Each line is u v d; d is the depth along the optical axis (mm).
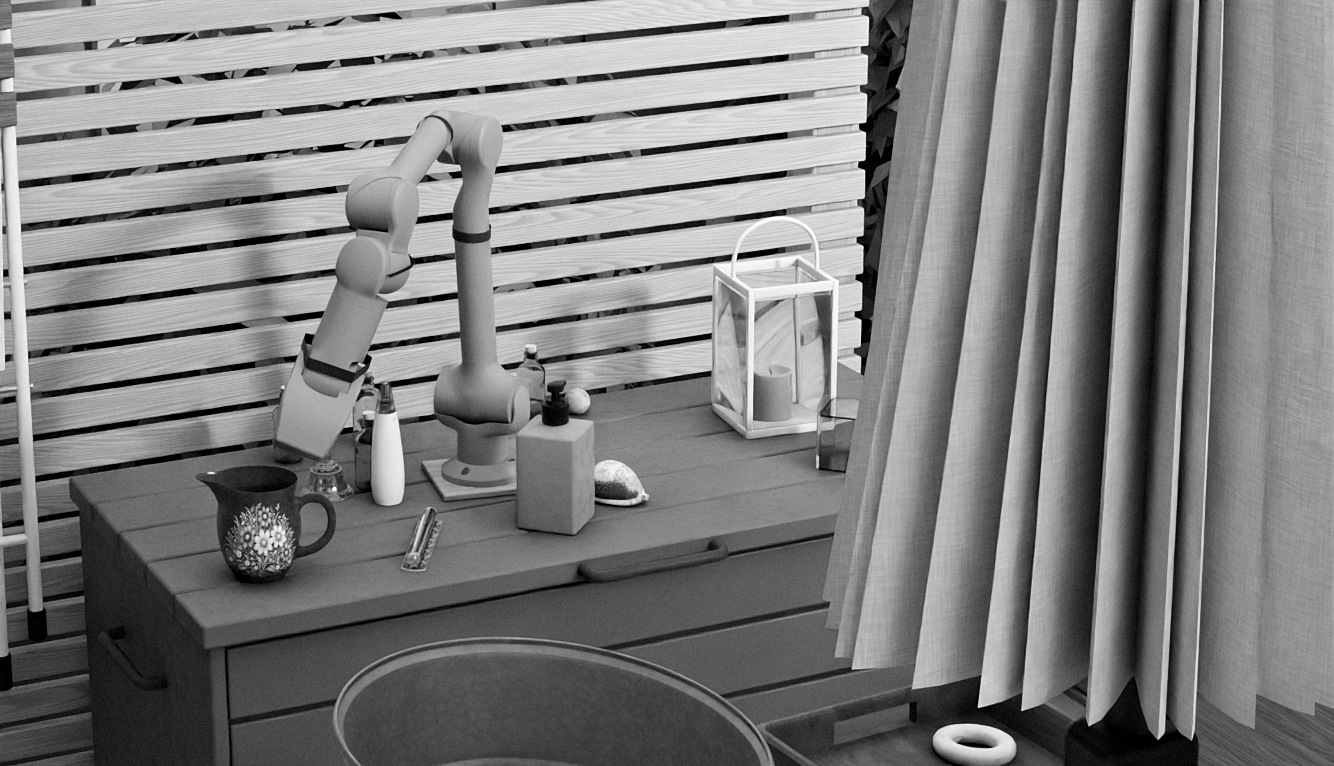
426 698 2450
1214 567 1739
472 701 2466
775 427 4060
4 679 3985
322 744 3563
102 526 3768
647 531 3723
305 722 3545
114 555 3780
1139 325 1709
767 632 3820
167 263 3985
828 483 3888
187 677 3554
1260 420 1676
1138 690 1773
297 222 4057
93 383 3979
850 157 4438
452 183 4149
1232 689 1725
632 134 4259
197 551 3649
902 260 1788
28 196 3872
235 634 3450
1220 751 3828
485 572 3591
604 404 4184
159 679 3638
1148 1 1649
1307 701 1728
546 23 4152
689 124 4297
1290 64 1670
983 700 1737
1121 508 1715
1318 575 1731
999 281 1725
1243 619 1707
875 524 1788
